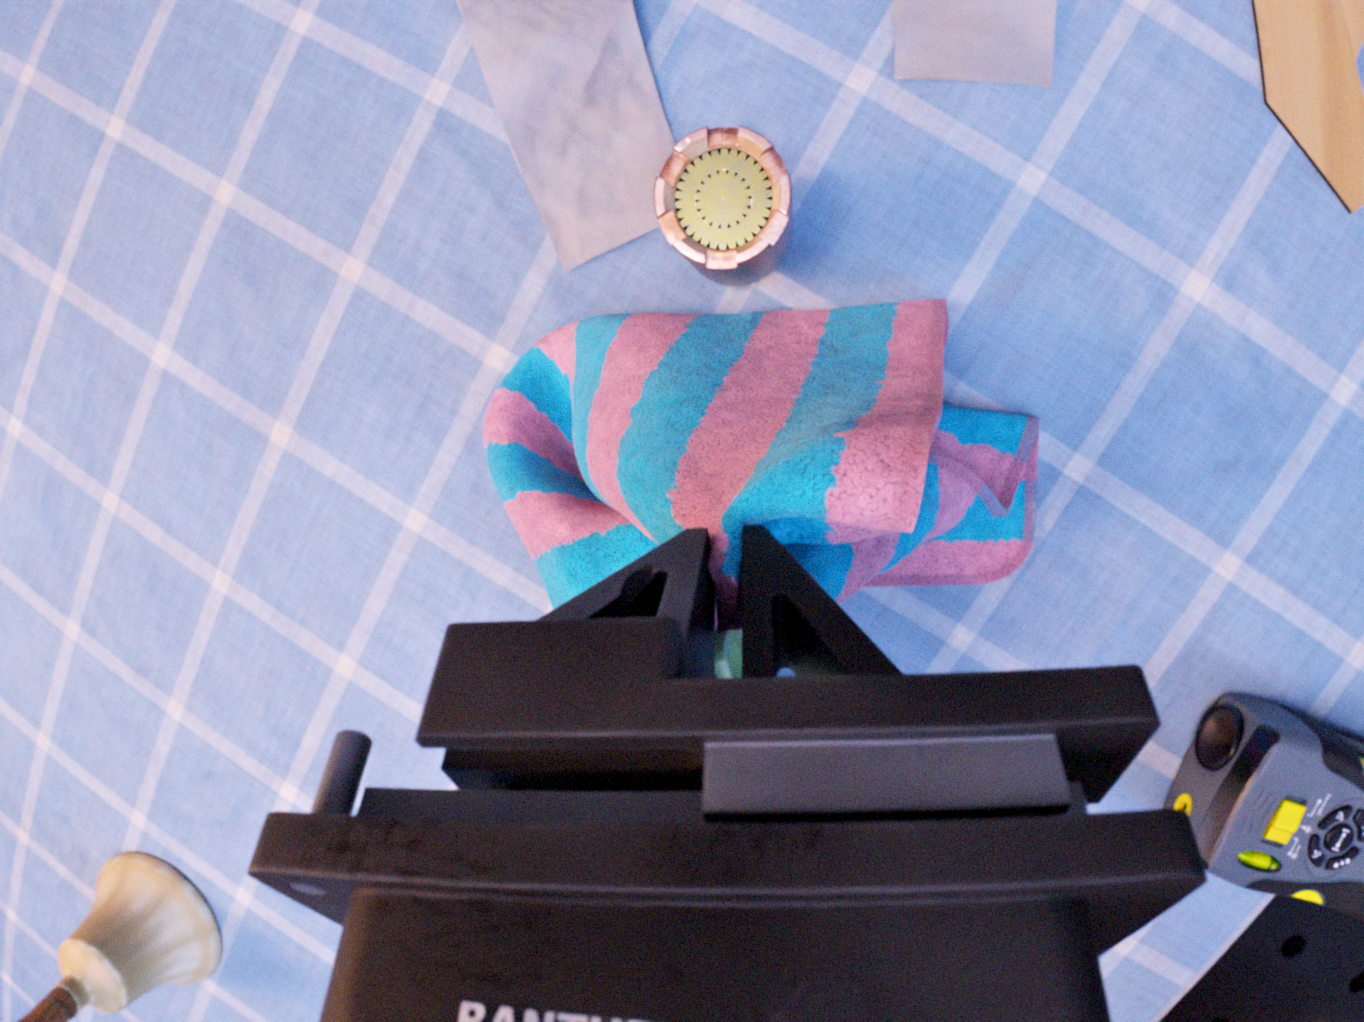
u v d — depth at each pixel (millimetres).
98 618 340
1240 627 270
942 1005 68
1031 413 268
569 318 285
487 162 280
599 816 89
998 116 254
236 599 326
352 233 291
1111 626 277
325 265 295
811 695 88
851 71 258
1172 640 274
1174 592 271
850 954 72
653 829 80
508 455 258
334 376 302
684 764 94
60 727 355
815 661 130
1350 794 237
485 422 274
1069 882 71
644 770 95
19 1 295
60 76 298
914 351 222
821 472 137
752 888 74
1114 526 271
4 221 313
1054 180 254
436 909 80
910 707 85
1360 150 235
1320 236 244
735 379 212
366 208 289
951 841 75
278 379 306
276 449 311
